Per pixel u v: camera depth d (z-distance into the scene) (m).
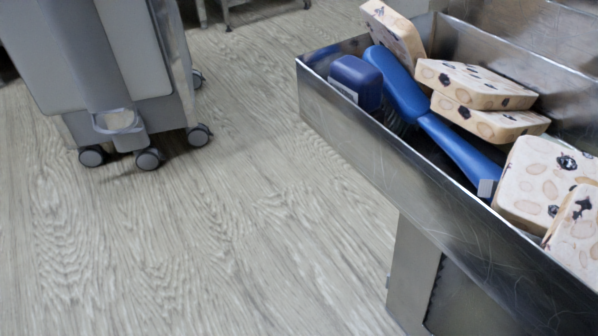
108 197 1.257
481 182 0.264
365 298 0.967
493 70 0.366
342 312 0.944
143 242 1.122
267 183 1.267
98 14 0.974
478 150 0.307
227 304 0.974
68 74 1.048
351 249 1.071
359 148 0.305
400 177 0.272
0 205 1.255
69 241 1.138
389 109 0.341
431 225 0.262
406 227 0.608
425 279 0.618
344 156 0.331
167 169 1.338
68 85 1.066
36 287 1.033
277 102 1.592
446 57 0.409
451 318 0.606
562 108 0.324
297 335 0.910
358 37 0.366
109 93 1.090
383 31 0.329
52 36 0.982
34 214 1.220
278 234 1.120
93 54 1.016
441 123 0.311
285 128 1.467
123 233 1.149
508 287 0.222
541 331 0.212
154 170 1.337
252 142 1.418
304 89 0.347
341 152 0.333
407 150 0.254
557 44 0.310
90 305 0.989
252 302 0.974
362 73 0.299
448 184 0.232
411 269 0.644
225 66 1.823
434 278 0.595
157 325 0.943
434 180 0.242
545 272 0.195
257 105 1.583
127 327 0.943
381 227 1.119
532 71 0.334
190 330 0.930
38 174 1.352
